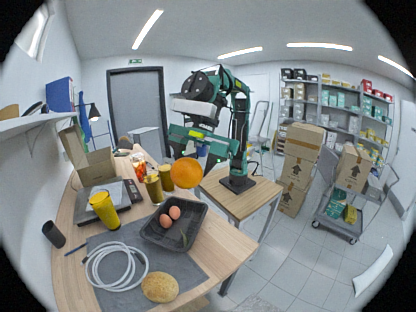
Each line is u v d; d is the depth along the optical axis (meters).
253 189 0.640
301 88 2.142
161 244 0.325
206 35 1.615
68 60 0.730
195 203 0.503
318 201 1.504
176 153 0.341
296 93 2.276
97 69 1.649
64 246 0.250
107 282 0.202
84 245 0.293
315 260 0.751
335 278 0.446
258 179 0.718
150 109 2.703
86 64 1.462
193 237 0.353
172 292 0.202
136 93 2.399
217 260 0.323
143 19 0.931
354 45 0.571
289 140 1.232
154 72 2.470
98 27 0.738
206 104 0.234
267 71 2.894
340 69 1.456
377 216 0.707
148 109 2.675
